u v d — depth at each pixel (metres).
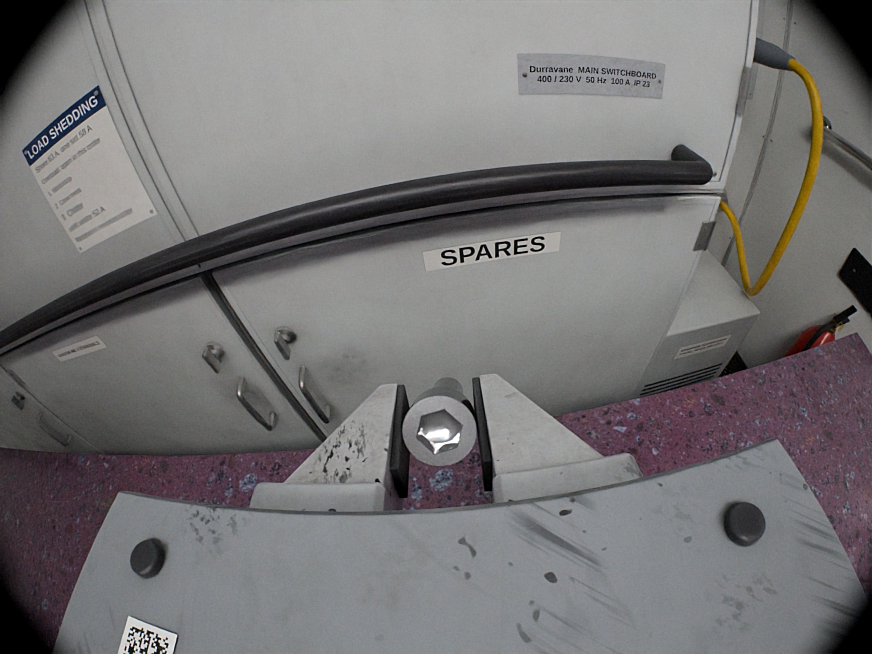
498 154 0.336
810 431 0.288
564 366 0.625
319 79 0.256
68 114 0.191
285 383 0.555
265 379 0.541
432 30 0.237
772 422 0.311
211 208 0.325
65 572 0.252
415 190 0.293
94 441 0.642
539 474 0.065
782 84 0.607
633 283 0.493
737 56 0.237
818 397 0.312
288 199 0.339
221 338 0.463
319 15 0.212
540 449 0.075
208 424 0.623
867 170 0.430
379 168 0.332
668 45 0.243
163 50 0.192
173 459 0.373
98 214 0.285
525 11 0.227
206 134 0.267
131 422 0.593
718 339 0.840
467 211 0.390
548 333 0.551
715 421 0.330
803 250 0.764
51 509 0.313
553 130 0.319
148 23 0.167
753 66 0.518
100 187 0.264
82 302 0.295
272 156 0.301
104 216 0.290
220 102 0.248
